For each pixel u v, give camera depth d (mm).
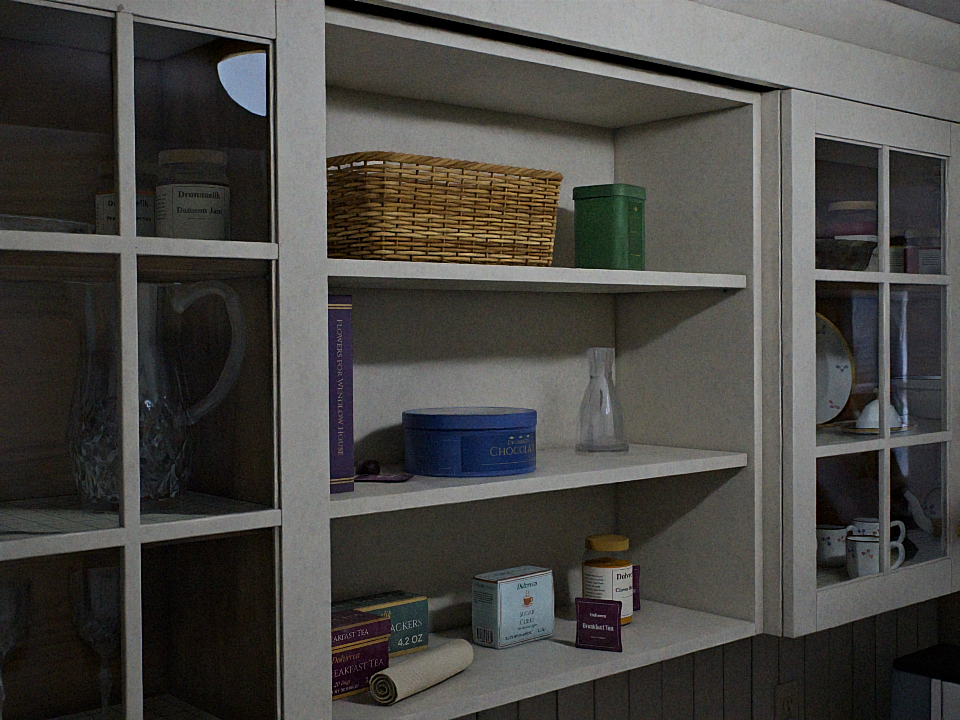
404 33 1301
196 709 1336
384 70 1462
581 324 1854
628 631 1668
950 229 1959
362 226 1338
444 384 1680
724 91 1657
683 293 1798
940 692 2129
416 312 1647
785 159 1683
